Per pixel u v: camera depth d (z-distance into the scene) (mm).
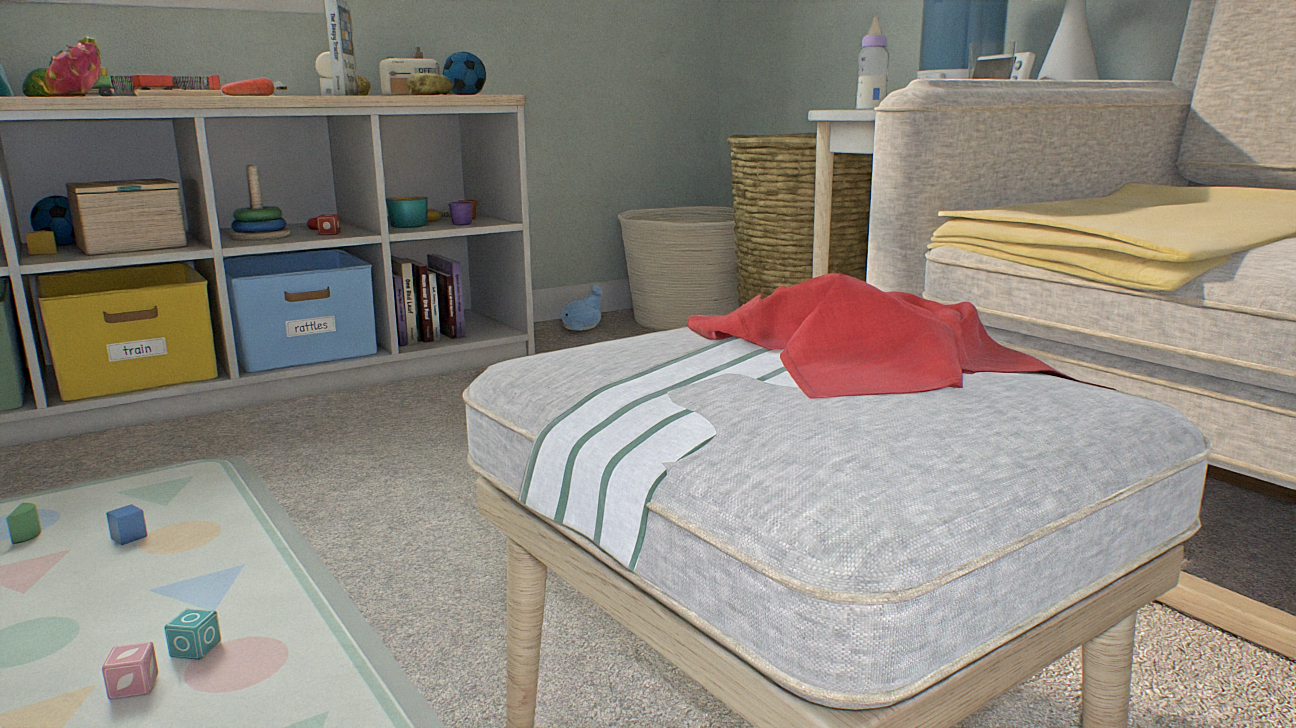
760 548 487
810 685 474
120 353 1754
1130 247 903
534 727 902
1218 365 854
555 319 2647
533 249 2580
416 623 1088
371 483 1498
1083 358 1004
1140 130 1355
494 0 2361
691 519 533
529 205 2543
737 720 909
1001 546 498
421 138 2312
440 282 2168
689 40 2703
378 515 1379
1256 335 818
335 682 964
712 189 2869
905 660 466
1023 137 1213
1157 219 1016
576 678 979
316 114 1833
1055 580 540
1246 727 889
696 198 2844
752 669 535
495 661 1011
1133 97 1339
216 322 1912
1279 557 1218
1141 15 1711
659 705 933
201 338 1830
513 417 707
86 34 1911
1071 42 1656
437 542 1291
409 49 2273
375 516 1376
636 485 569
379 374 2037
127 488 1470
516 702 861
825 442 550
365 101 1873
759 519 498
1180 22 1656
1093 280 944
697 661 575
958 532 487
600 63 2563
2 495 1469
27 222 1907
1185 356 878
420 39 2282
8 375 1668
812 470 524
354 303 1980
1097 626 621
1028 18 1904
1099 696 709
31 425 1697
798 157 2011
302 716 910
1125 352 936
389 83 2090
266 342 1903
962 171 1162
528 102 2473
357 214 2089
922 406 605
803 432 567
